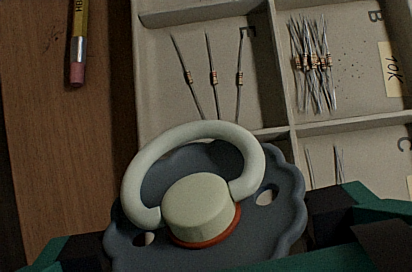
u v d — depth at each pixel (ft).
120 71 0.714
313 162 0.633
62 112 0.710
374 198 0.300
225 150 0.357
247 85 0.671
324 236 0.302
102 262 0.305
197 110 0.670
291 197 0.299
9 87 0.733
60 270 0.298
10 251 3.239
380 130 0.632
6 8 0.773
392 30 0.665
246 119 0.659
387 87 0.645
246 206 0.317
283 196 0.307
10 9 0.771
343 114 0.644
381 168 0.620
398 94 0.640
